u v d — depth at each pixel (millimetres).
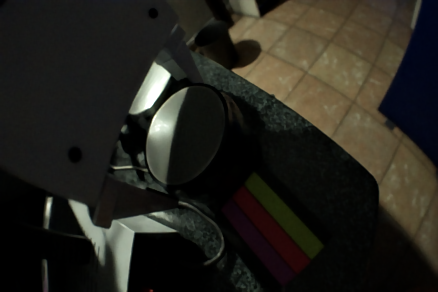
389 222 526
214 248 147
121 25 65
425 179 465
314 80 902
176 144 113
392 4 724
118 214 87
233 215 122
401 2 676
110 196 81
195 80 139
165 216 181
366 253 91
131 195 95
